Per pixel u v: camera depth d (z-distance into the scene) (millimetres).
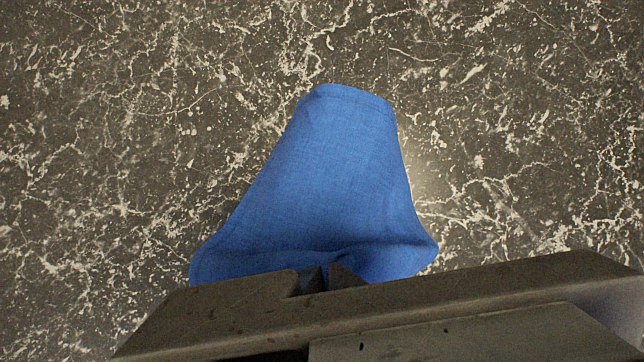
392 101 237
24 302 221
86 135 230
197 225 227
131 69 234
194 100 234
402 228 178
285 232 148
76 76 233
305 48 238
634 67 243
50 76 232
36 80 232
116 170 229
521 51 242
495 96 239
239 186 230
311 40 239
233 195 229
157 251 225
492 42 242
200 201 228
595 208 235
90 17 236
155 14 238
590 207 235
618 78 242
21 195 226
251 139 233
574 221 234
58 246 224
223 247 148
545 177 235
